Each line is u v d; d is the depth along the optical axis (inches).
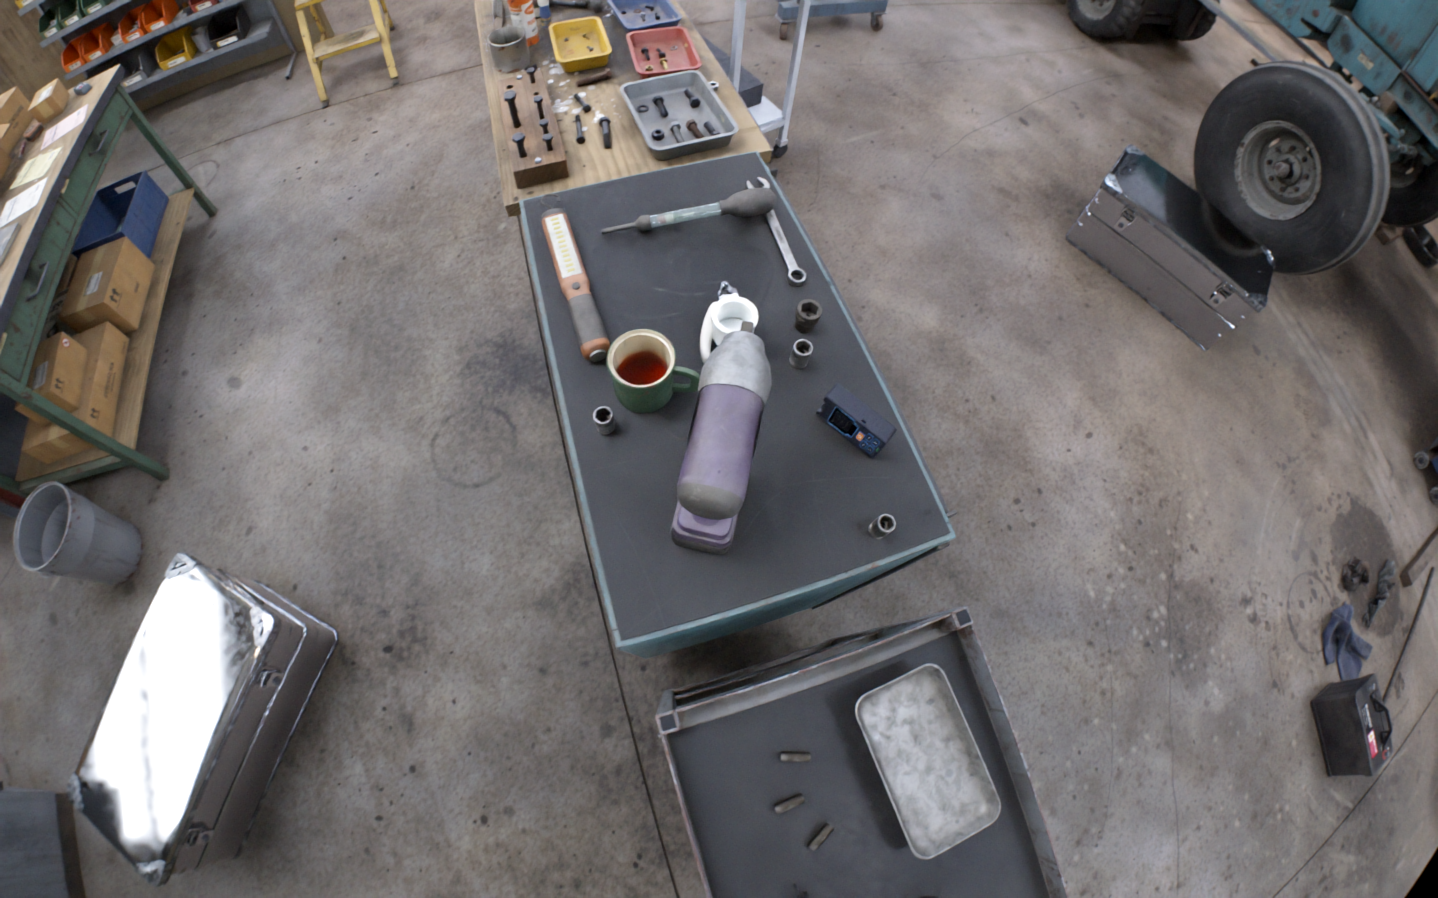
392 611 61.87
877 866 24.01
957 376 74.69
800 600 32.82
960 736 26.35
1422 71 48.99
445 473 70.15
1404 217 80.44
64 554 51.33
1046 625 58.24
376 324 81.64
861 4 111.62
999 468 68.06
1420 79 50.03
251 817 48.93
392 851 48.90
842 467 29.37
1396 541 55.82
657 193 39.33
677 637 30.63
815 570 26.86
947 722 26.95
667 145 48.53
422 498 68.59
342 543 65.82
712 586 26.69
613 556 27.53
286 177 99.63
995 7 126.64
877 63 111.16
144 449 72.31
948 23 120.96
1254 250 68.43
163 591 49.44
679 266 36.08
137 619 60.11
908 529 27.61
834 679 29.05
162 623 47.79
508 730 55.63
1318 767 43.05
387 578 63.76
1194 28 114.96
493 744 54.89
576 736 55.32
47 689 54.09
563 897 47.09
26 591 60.69
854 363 32.36
